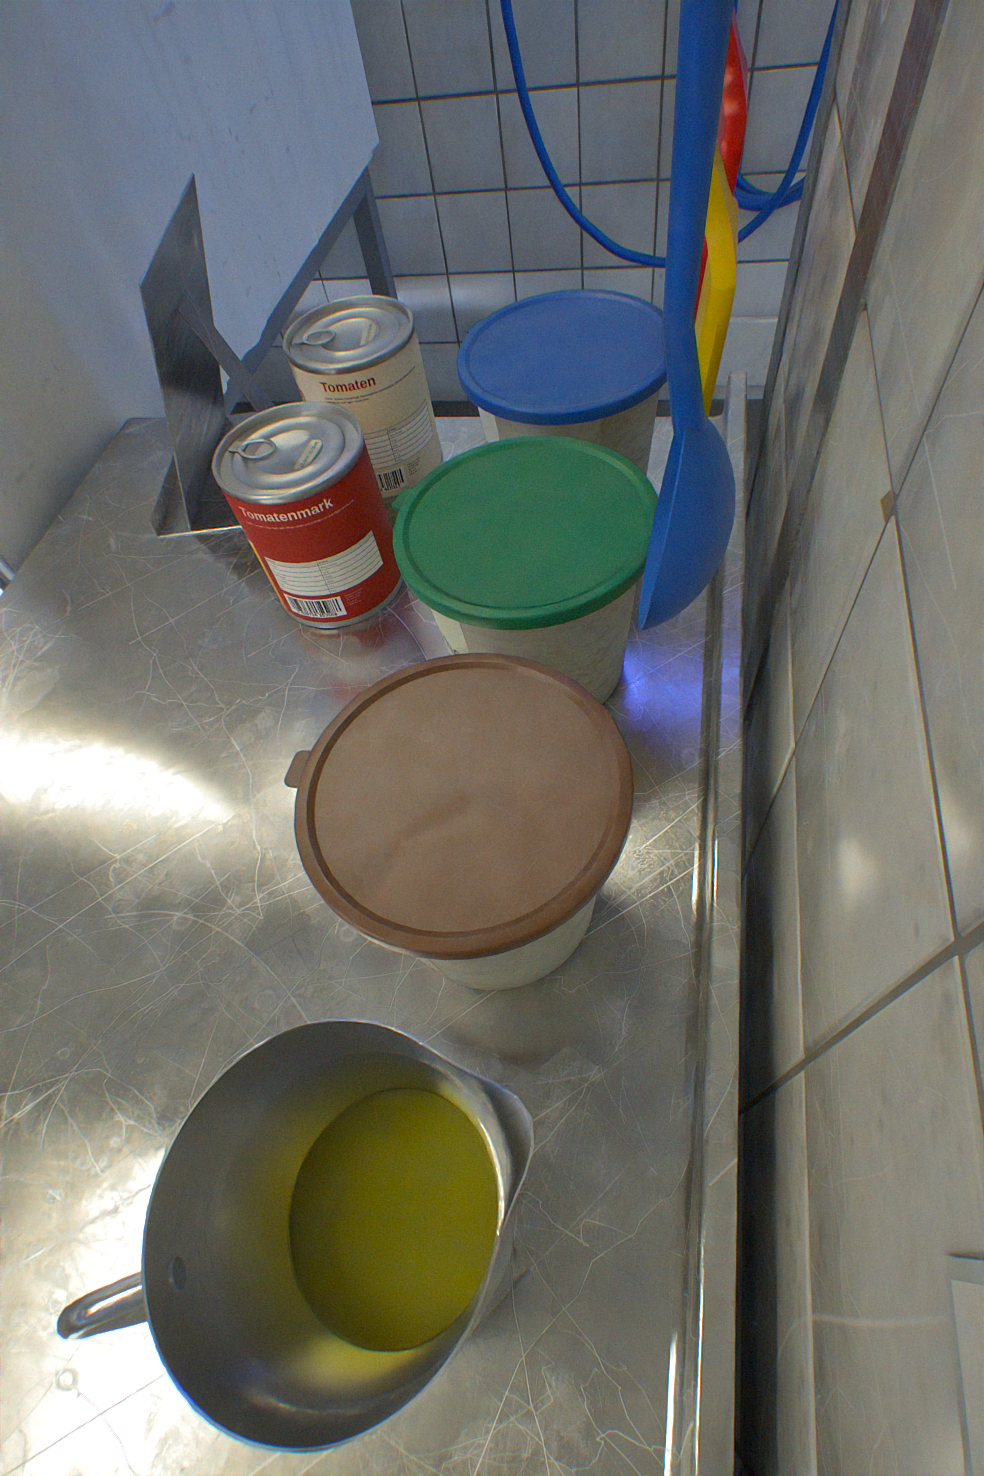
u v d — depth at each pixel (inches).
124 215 28.72
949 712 7.09
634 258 57.72
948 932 6.77
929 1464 6.10
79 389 27.30
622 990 15.06
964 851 6.49
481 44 51.16
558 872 11.39
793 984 12.73
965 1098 6.07
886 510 9.93
